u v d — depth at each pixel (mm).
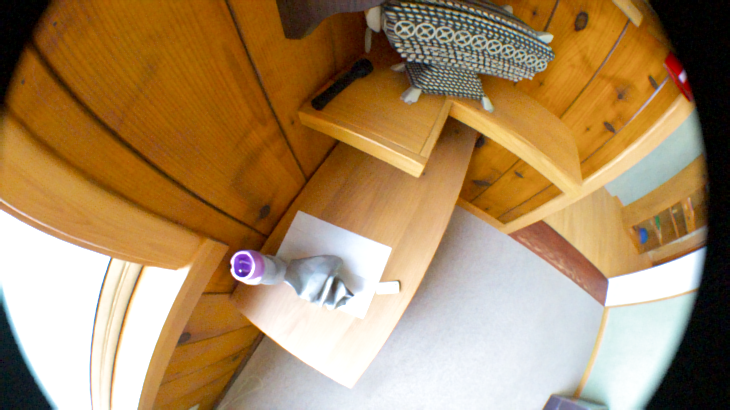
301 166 461
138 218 143
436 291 851
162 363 213
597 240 806
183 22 96
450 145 534
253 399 650
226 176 270
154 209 173
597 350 418
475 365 677
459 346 732
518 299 779
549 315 701
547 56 158
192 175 212
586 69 173
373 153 329
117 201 113
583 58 161
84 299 110
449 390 639
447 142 539
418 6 157
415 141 300
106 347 134
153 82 109
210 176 241
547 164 284
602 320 533
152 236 168
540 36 144
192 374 345
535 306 744
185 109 160
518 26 149
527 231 906
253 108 251
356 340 365
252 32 171
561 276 777
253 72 214
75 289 94
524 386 547
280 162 380
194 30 112
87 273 124
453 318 793
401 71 372
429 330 783
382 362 739
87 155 72
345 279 416
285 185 438
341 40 320
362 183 499
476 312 789
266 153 329
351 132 312
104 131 83
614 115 170
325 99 318
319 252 440
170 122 150
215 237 302
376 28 238
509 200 736
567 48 180
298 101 328
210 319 370
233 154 263
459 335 755
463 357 706
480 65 230
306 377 718
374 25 230
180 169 190
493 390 589
